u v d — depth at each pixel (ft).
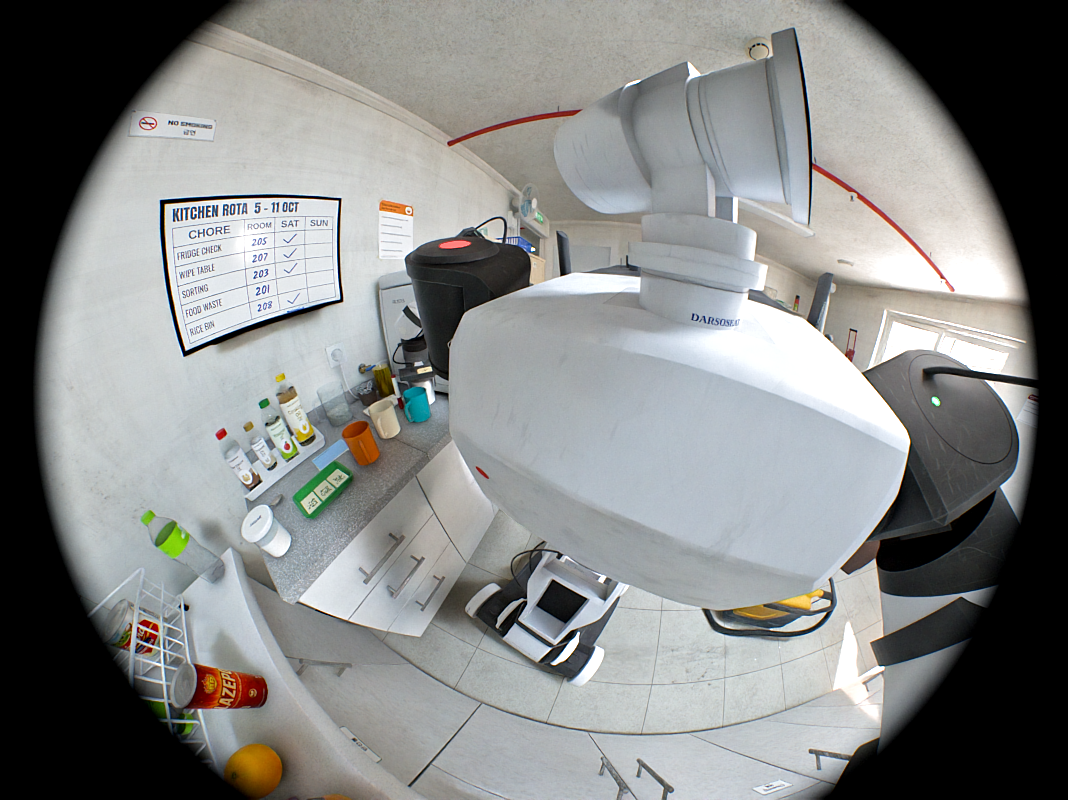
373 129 0.990
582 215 7.191
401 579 1.387
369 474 1.385
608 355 0.216
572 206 6.315
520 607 1.147
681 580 0.191
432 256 0.459
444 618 1.980
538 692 1.033
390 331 2.517
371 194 1.646
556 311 0.289
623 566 0.273
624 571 0.292
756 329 0.206
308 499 0.973
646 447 0.183
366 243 1.963
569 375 0.235
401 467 1.514
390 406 1.771
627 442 0.193
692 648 1.218
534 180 4.420
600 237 7.968
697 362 0.171
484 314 0.331
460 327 0.348
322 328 1.782
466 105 1.349
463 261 0.478
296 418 1.345
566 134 0.171
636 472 0.183
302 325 1.513
